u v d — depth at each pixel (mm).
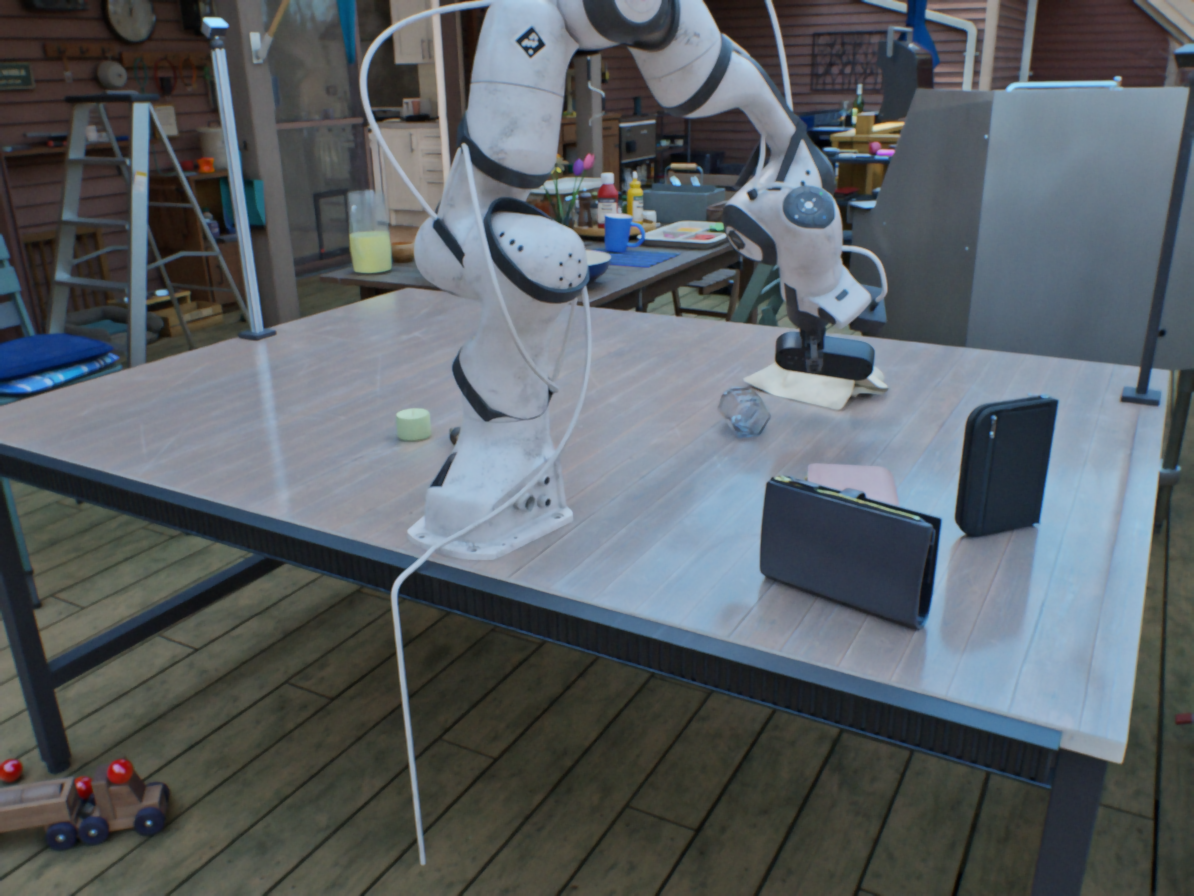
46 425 1692
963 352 1995
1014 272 2398
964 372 1865
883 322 1466
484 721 2110
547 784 1917
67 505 3242
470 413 1240
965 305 2431
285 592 2657
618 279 2773
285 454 1535
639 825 1807
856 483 1298
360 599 2614
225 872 1717
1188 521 2942
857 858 1717
